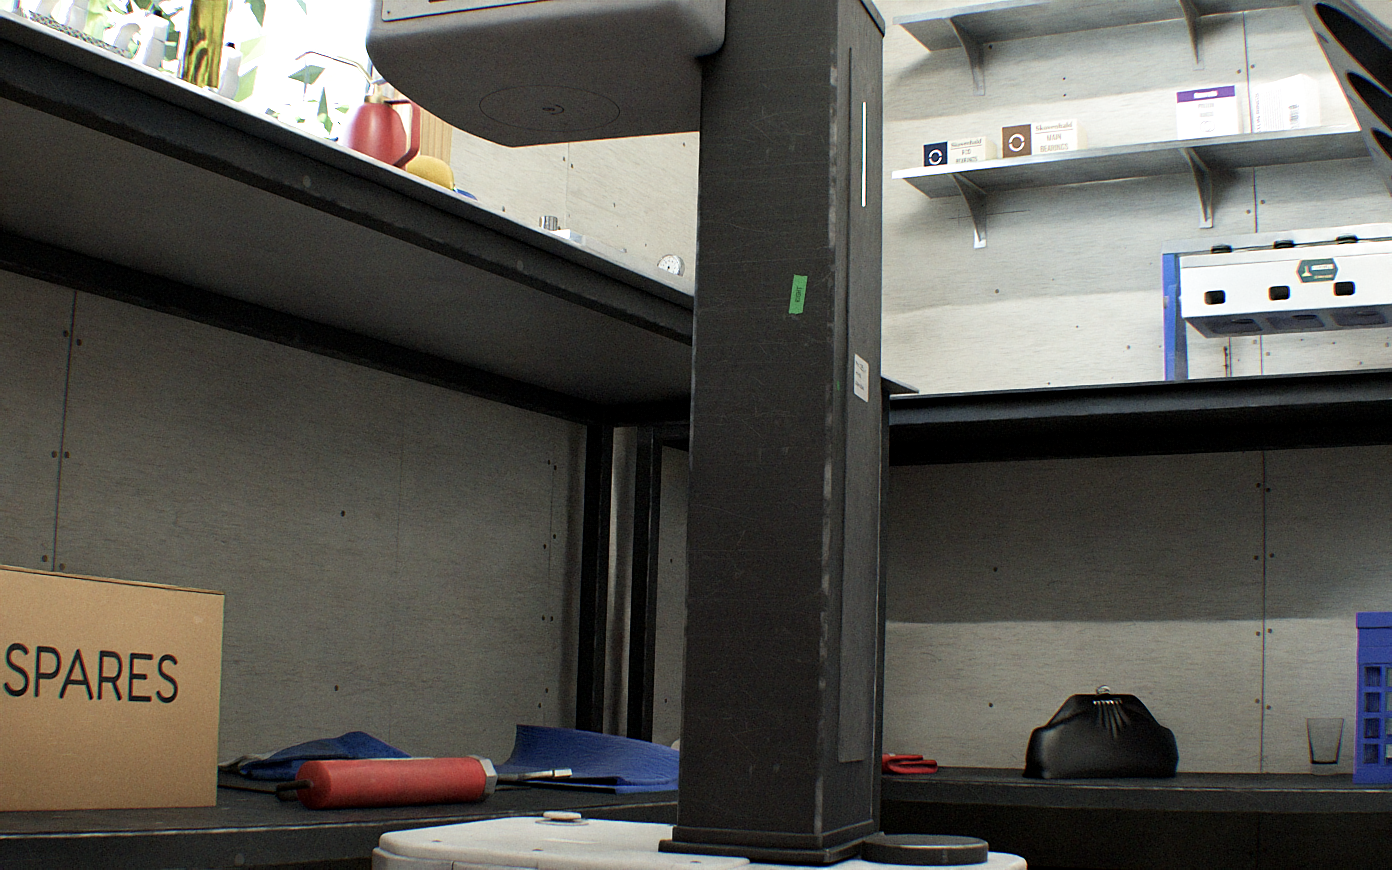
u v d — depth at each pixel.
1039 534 3.623
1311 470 3.341
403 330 2.661
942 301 3.814
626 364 2.891
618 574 3.487
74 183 1.864
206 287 2.388
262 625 2.592
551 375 3.017
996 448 3.611
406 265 2.236
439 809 1.988
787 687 1.277
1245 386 2.862
